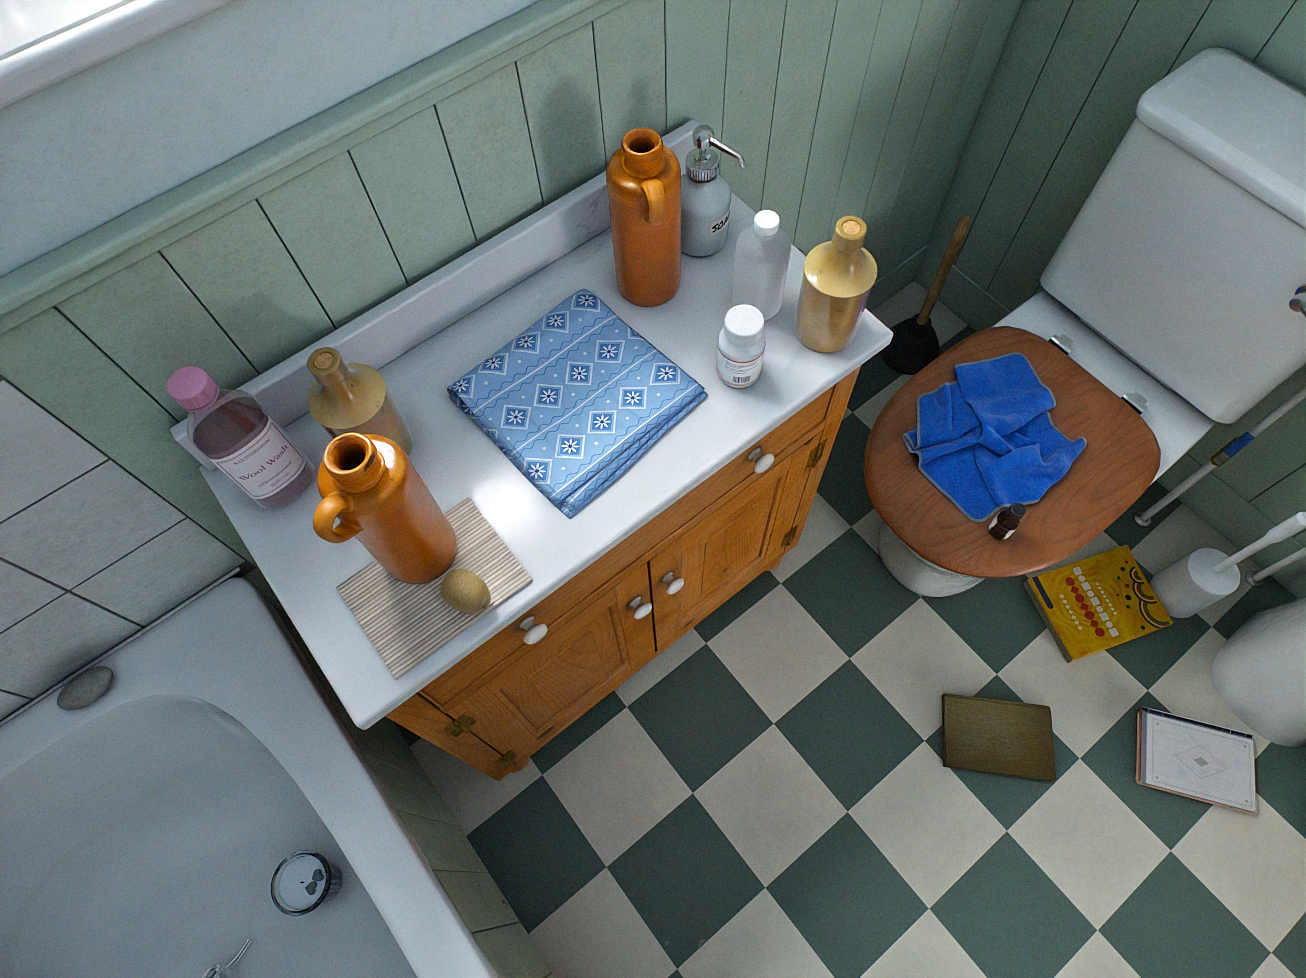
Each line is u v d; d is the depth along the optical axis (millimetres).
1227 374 1271
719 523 1193
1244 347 1223
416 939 931
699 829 1490
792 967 1392
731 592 1548
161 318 779
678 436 931
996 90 1527
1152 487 1760
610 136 988
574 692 1339
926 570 1538
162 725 1139
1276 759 1515
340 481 688
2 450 776
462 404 948
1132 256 1285
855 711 1573
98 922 1280
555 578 861
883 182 1538
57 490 851
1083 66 1367
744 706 1583
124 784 1186
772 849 1472
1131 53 1293
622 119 980
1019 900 1427
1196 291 1232
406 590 855
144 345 788
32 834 1130
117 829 1241
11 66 565
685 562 1227
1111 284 1346
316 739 1030
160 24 601
